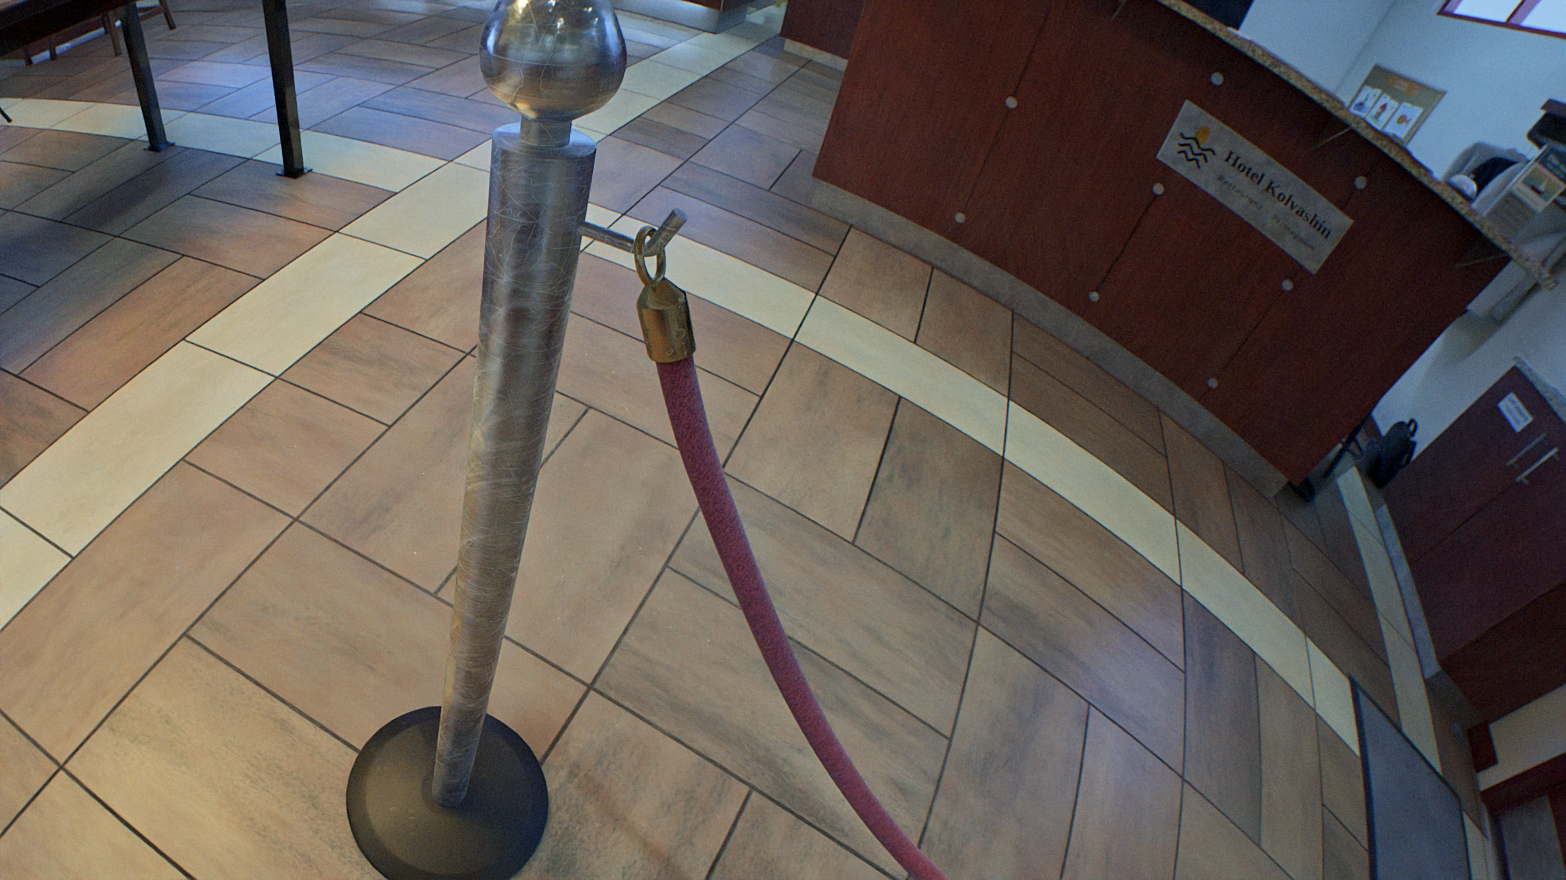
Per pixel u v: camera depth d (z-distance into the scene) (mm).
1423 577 954
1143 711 1035
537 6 218
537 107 253
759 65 2717
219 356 1603
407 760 1083
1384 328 688
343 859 1052
